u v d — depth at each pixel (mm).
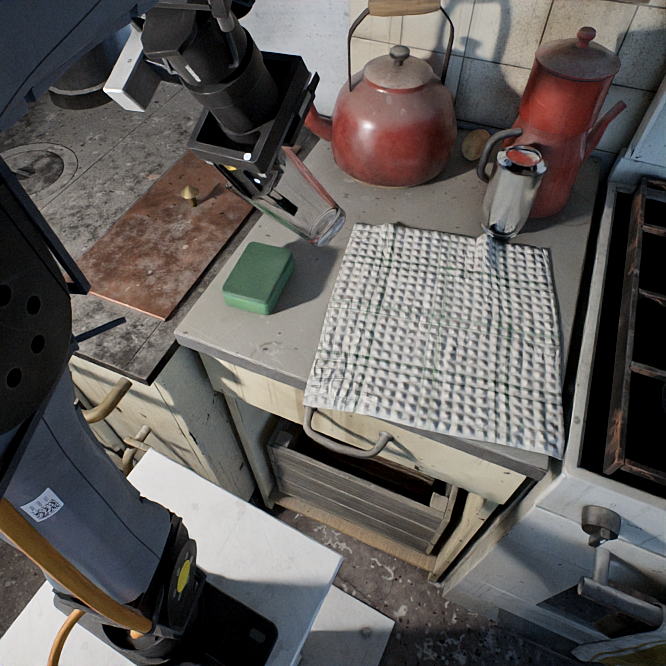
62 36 181
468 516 869
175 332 638
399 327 635
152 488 502
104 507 254
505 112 851
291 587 447
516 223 701
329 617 1169
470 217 759
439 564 1083
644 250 719
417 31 810
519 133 683
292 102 417
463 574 957
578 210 766
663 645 605
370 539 1191
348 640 1142
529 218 756
